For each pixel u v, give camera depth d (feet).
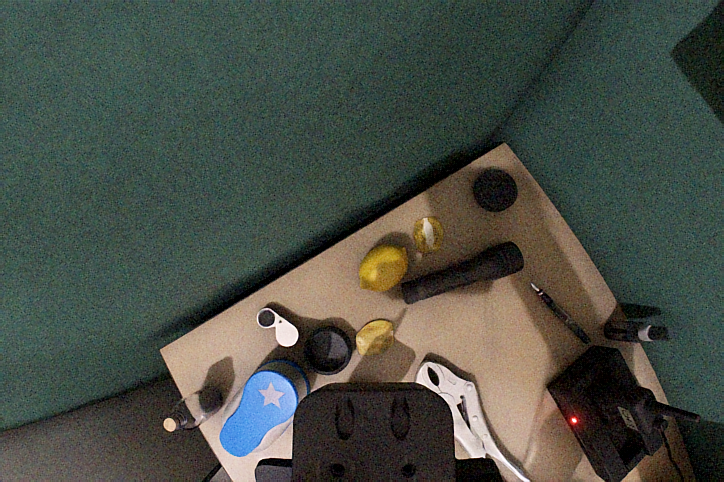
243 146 0.528
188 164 0.482
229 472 1.142
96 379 1.364
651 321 1.111
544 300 1.278
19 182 0.291
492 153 1.479
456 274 1.234
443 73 0.679
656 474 1.042
